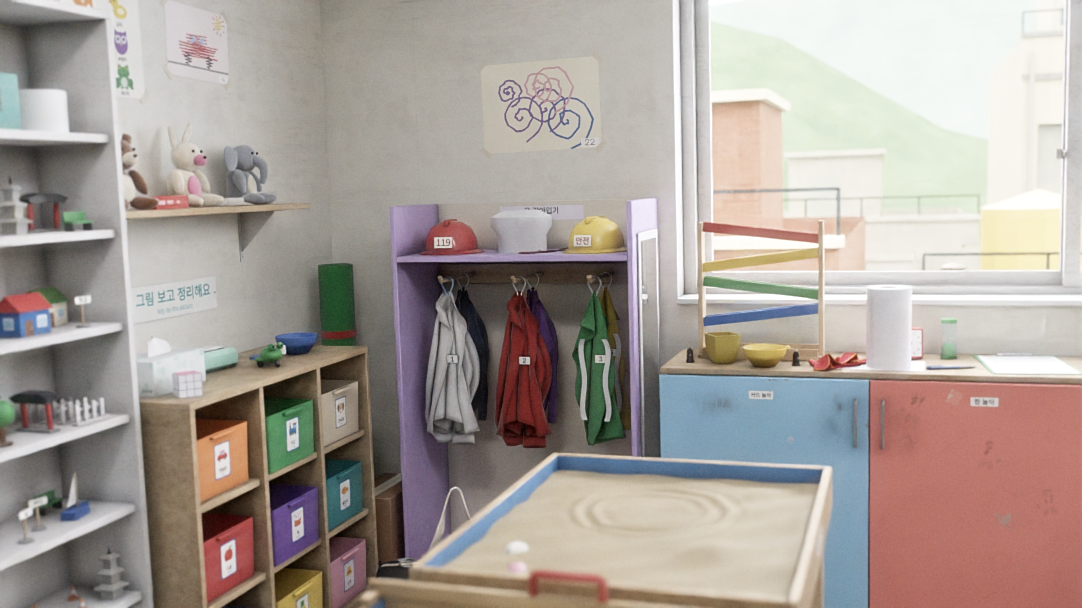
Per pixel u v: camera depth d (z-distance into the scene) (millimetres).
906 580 3079
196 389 2688
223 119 3352
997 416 2954
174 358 2767
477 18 3722
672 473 2326
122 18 2914
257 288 3533
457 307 3710
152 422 2639
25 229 2376
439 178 3832
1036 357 3208
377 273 3950
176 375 2670
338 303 3731
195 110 3219
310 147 3845
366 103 3888
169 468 2638
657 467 2335
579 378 3458
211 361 3034
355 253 3968
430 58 3792
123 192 2552
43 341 2337
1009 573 2990
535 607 1512
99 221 2563
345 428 3374
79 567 2698
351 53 3884
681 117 3662
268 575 2943
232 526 2938
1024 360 3164
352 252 3972
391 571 3208
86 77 2529
